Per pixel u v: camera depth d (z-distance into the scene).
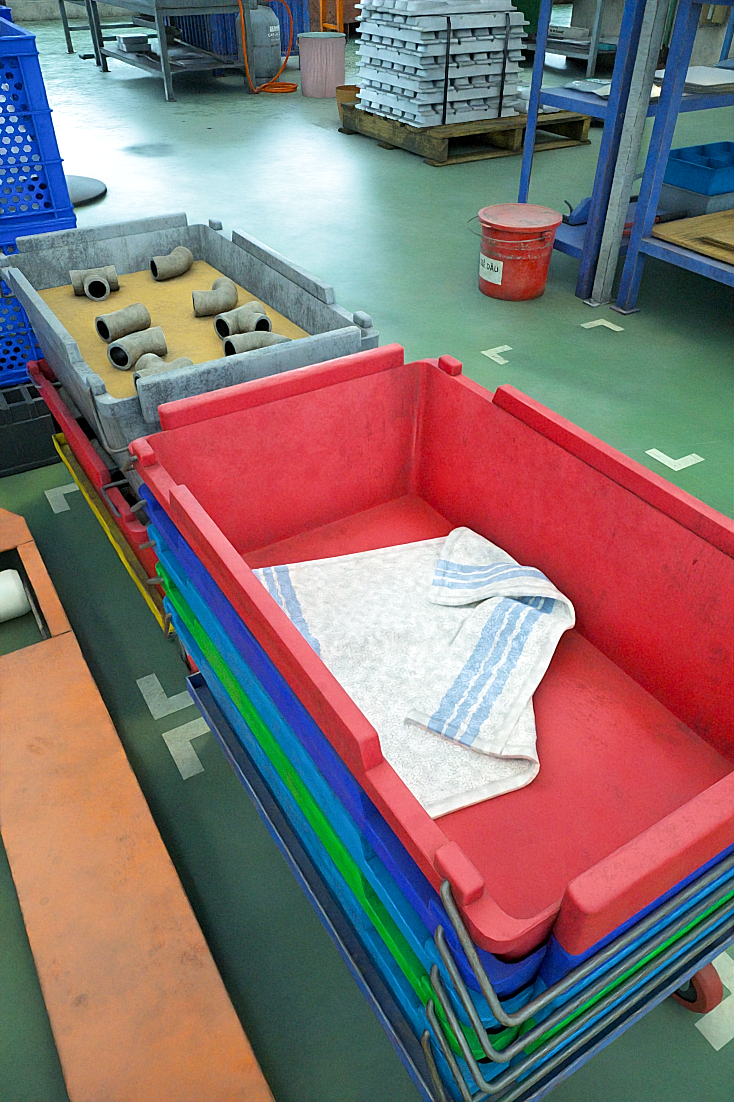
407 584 0.874
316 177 3.562
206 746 1.112
